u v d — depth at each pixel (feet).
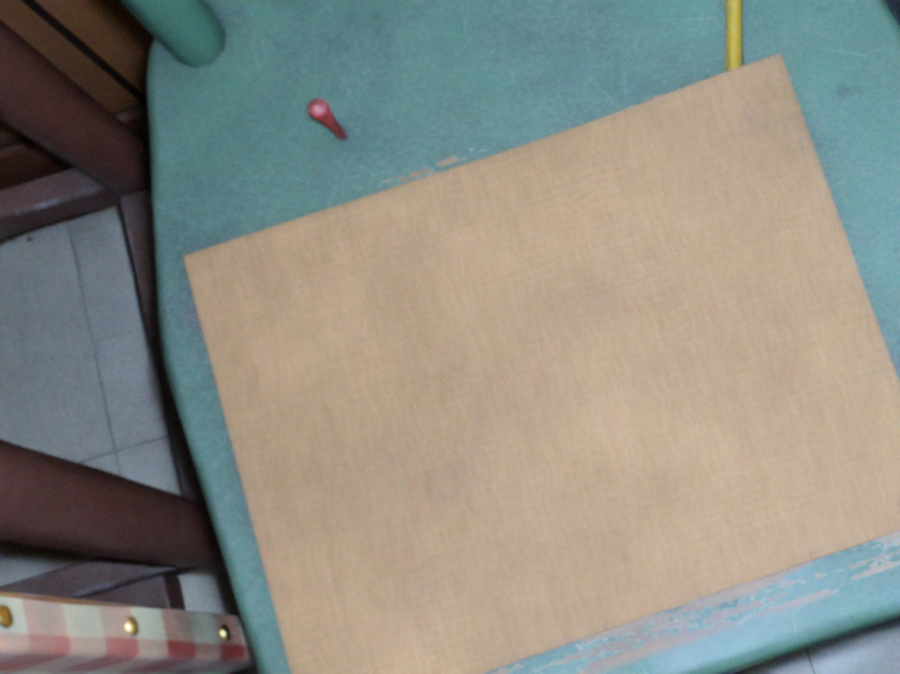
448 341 1.986
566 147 2.039
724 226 2.006
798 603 1.913
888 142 2.048
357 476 1.949
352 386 1.975
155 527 2.497
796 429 1.948
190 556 2.689
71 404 3.500
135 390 3.504
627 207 2.018
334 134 2.037
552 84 2.079
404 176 2.054
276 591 1.918
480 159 2.041
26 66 2.533
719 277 1.995
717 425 1.952
